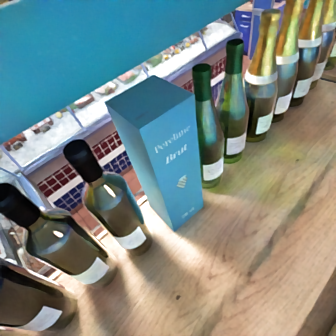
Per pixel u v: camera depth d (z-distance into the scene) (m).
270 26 0.434
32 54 0.268
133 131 0.300
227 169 0.597
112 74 0.350
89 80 0.330
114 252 0.501
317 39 0.568
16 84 0.271
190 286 0.433
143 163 0.360
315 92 0.739
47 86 0.296
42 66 0.281
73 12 0.275
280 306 0.391
